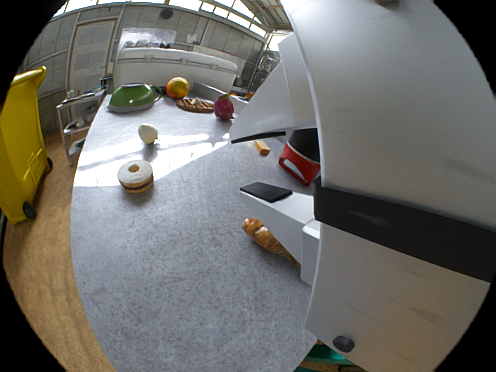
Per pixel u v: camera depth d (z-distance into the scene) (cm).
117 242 12.0
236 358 7.6
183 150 29.6
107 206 14.2
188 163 26.9
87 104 143.4
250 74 373.9
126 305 7.8
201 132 38.8
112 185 16.8
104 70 128.3
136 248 12.7
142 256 12.4
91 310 5.0
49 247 32.9
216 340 8.7
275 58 265.6
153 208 17.4
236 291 13.4
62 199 64.4
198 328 9.2
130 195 17.2
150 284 10.7
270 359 7.9
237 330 10.1
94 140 21.6
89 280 7.1
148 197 18.3
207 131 40.4
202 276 13.6
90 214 12.1
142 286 10.1
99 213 12.9
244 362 7.3
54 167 73.4
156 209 17.5
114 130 26.9
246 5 209.1
